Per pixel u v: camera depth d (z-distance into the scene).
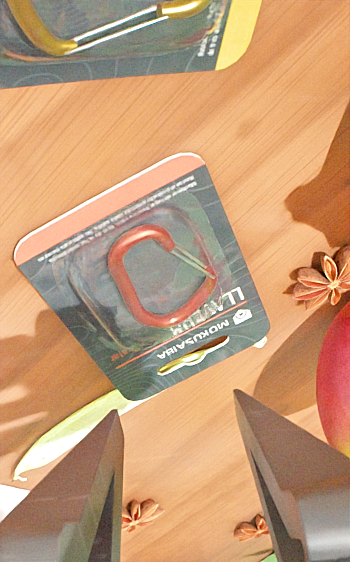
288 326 0.352
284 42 0.221
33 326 0.292
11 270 0.263
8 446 0.356
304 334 0.362
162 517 0.487
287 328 0.353
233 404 0.396
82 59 0.203
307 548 0.154
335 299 0.335
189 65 0.216
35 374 0.317
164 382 0.341
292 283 0.325
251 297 0.313
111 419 0.219
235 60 0.220
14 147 0.222
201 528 0.525
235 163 0.256
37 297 0.279
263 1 0.207
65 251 0.260
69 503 0.183
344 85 0.243
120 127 0.228
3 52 0.193
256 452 0.199
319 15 0.217
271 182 0.270
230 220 0.279
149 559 0.541
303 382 0.402
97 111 0.221
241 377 0.376
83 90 0.213
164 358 0.327
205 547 0.560
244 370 0.371
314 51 0.228
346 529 0.153
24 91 0.207
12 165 0.227
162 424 0.388
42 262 0.261
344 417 0.324
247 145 0.251
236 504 0.511
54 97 0.212
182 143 0.242
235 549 0.586
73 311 0.286
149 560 0.543
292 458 0.183
